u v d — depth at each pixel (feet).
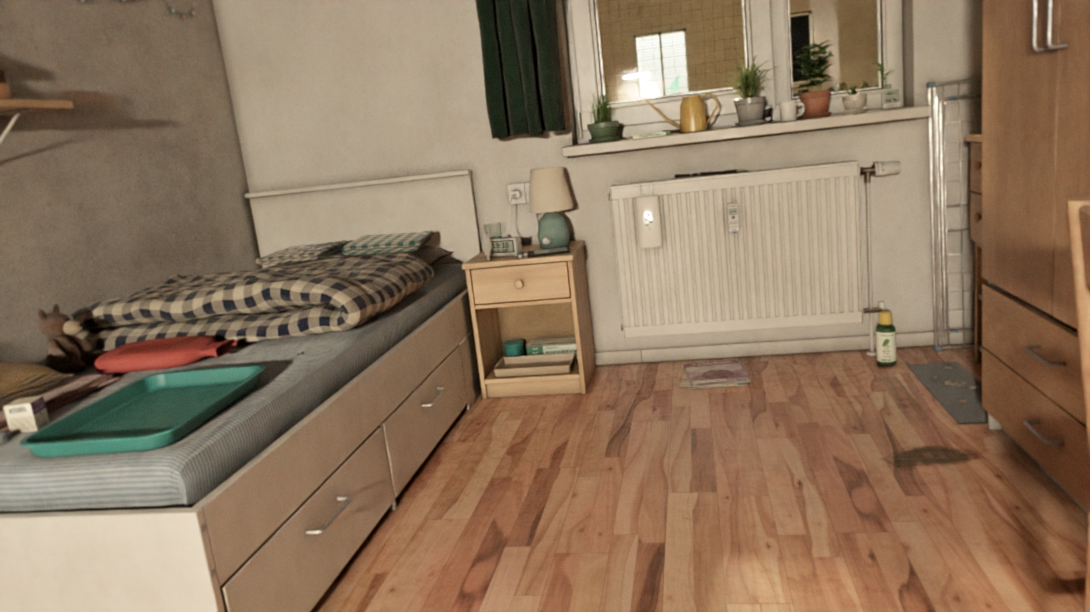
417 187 10.829
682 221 10.045
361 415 6.788
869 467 7.127
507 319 11.092
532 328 11.061
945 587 5.311
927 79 9.609
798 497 6.734
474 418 9.540
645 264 10.240
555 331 11.015
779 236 9.882
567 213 10.705
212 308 7.365
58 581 4.807
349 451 6.514
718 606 5.383
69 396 6.117
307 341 7.226
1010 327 6.780
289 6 10.697
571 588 5.790
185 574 4.640
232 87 11.088
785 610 5.260
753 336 10.664
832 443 7.707
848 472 7.078
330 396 6.625
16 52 7.609
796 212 9.783
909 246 10.075
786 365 10.145
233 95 11.112
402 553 6.570
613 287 10.831
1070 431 5.811
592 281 10.861
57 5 8.152
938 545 5.802
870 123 9.825
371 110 10.833
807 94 9.684
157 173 9.471
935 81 9.599
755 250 9.983
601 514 6.833
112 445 4.780
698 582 5.683
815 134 9.959
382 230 11.053
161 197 9.510
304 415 6.167
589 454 8.107
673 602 5.484
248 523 5.036
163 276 9.440
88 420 5.441
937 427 7.796
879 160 9.904
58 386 6.314
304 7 10.667
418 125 10.772
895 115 9.410
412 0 10.409
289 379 6.081
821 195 9.689
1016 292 6.581
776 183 9.745
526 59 9.542
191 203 10.068
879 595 5.305
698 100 9.829
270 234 11.347
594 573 5.949
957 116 9.646
